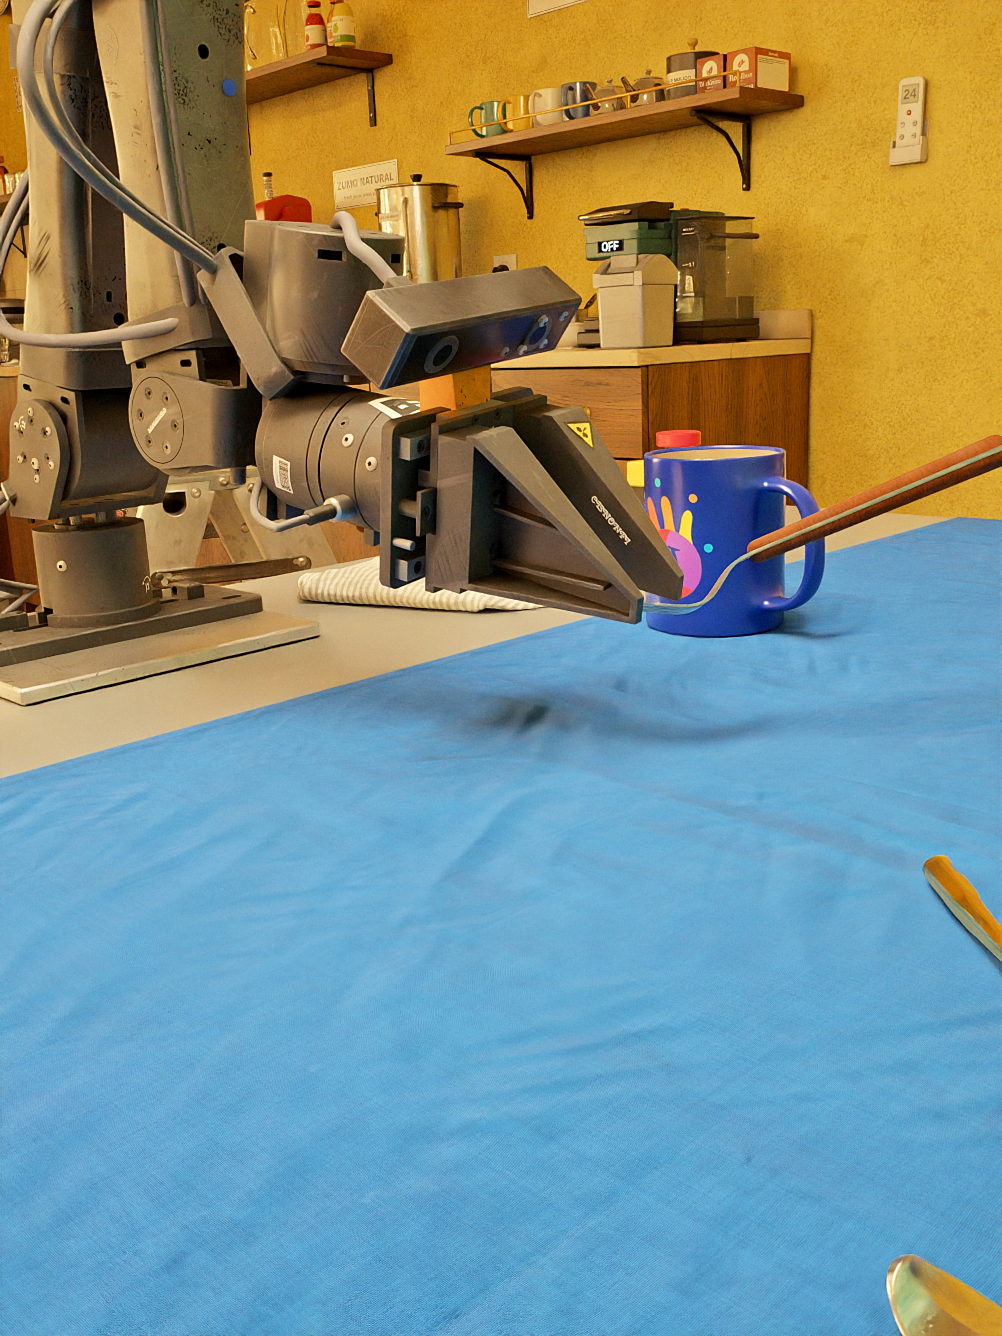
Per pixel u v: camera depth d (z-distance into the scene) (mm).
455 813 480
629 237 2511
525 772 521
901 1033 320
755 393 2599
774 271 2751
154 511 1725
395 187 3171
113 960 377
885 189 2530
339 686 662
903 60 2451
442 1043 325
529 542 541
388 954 373
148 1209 267
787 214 2700
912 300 2536
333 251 563
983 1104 290
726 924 382
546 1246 251
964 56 2366
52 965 375
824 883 407
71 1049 330
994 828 444
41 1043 333
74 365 683
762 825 456
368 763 541
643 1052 317
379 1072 313
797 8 2589
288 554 1808
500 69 3204
